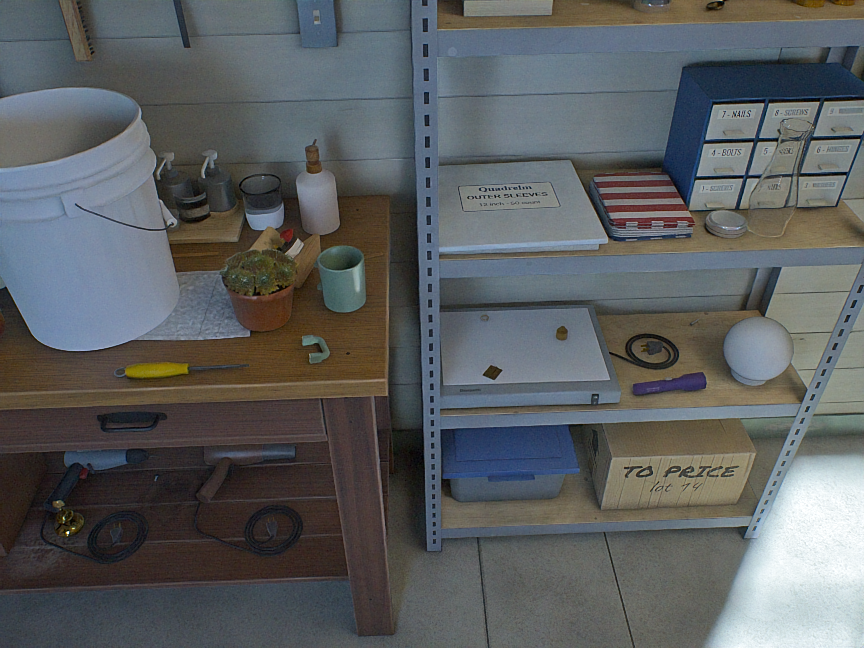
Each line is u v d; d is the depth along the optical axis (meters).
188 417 1.297
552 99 1.577
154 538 1.796
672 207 1.461
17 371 1.234
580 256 1.395
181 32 1.423
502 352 1.746
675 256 1.403
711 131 1.399
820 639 1.781
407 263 1.831
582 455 2.110
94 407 1.273
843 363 2.105
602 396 1.654
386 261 1.473
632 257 1.401
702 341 1.843
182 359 1.252
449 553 1.981
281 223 1.579
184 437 1.329
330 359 1.247
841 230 1.450
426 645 1.784
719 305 1.953
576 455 1.905
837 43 1.157
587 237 1.391
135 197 1.177
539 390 1.649
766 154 1.433
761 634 1.793
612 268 1.415
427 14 1.103
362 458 1.386
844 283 1.922
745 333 1.655
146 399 1.213
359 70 1.522
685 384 1.686
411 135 1.617
